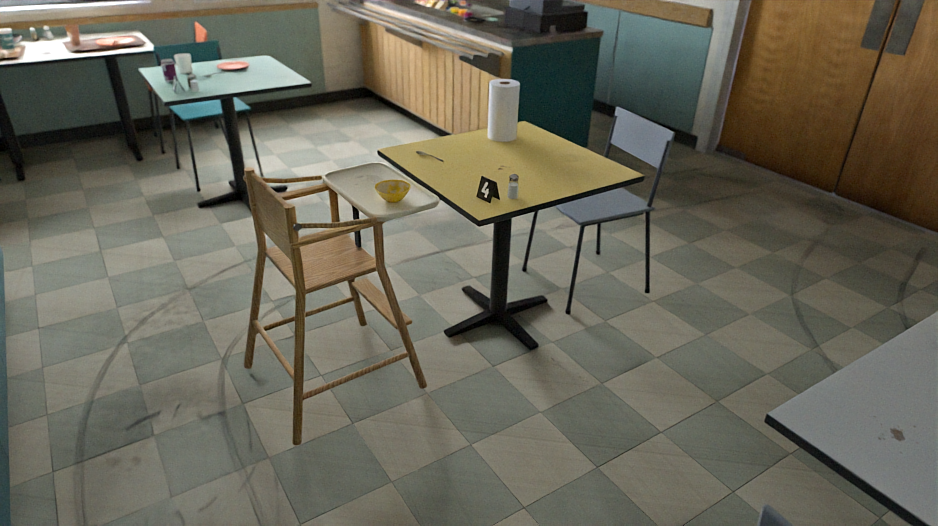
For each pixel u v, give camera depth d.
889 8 3.545
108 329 2.725
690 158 4.631
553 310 2.911
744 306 2.969
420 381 2.394
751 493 2.038
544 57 3.909
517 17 4.064
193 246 3.365
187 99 3.127
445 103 4.582
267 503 1.970
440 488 2.032
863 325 2.854
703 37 4.489
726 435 2.255
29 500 1.964
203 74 3.532
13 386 2.406
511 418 2.308
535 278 3.150
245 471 2.076
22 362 2.527
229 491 2.007
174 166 4.317
